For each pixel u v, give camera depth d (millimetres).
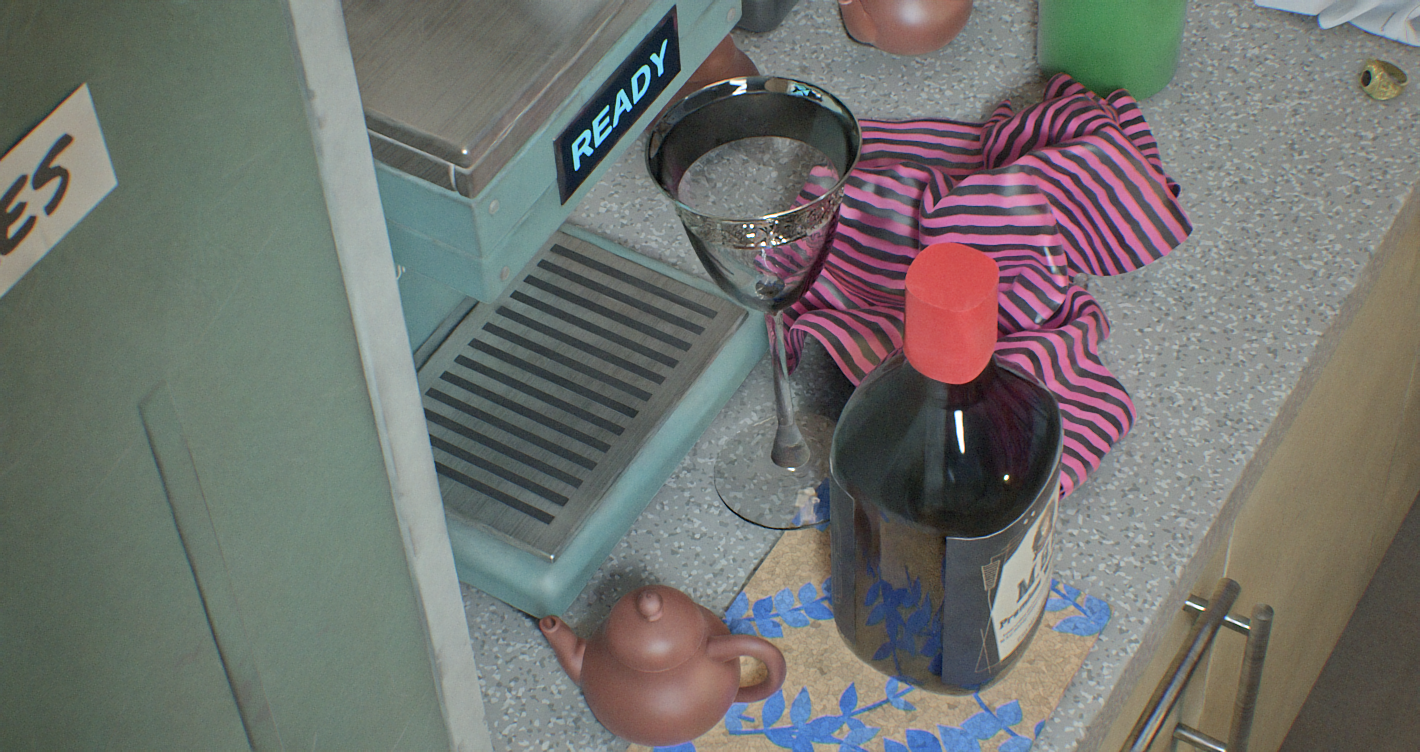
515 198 1000
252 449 771
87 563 717
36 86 622
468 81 978
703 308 1248
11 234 632
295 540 814
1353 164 1349
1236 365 1264
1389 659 2232
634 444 1196
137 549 737
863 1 1390
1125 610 1173
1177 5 1343
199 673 793
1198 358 1268
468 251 997
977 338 1003
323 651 858
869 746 1127
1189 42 1414
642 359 1229
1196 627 1297
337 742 892
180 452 734
